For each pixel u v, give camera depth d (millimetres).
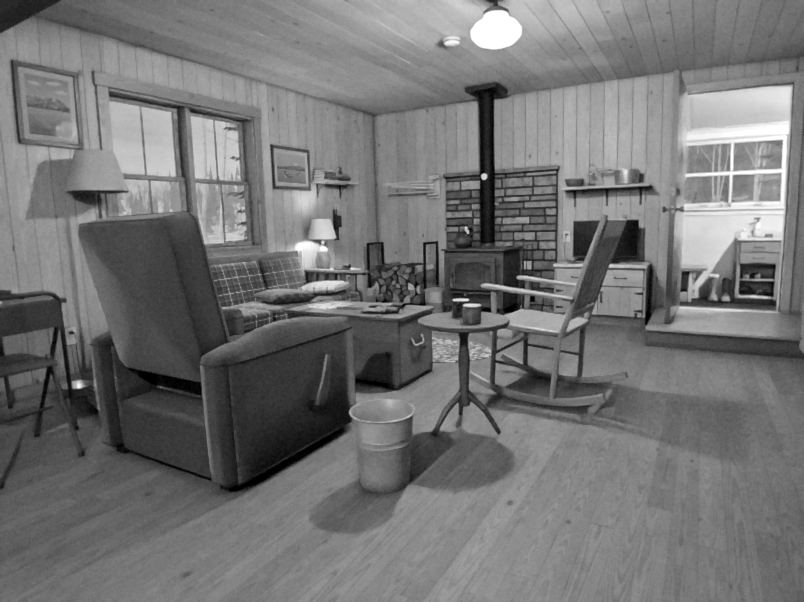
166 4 3020
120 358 2255
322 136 5563
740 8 3243
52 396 3218
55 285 3291
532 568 1500
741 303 6041
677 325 4169
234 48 3839
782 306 4529
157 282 1911
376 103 5768
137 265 1938
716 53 4162
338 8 3193
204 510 1862
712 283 6294
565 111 5242
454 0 3122
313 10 3211
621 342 4277
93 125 3441
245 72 4449
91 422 2757
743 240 5895
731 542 1573
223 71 4364
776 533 1604
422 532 1701
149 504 1907
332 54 4065
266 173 4877
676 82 3946
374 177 6483
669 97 4752
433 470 2137
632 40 3863
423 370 3463
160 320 1990
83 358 3474
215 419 1899
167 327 1983
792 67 4241
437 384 3297
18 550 1617
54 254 3275
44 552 1608
